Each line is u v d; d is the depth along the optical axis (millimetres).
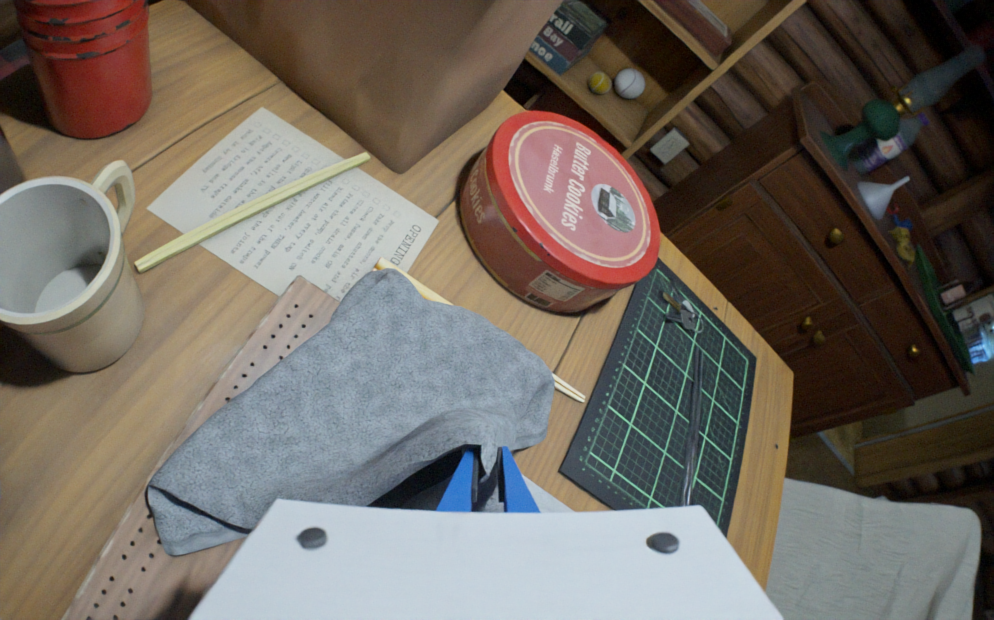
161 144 302
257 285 303
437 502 188
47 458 197
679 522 96
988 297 987
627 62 1306
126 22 219
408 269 368
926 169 1086
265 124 354
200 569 205
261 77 371
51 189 178
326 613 68
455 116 406
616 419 404
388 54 316
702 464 436
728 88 1243
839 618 574
